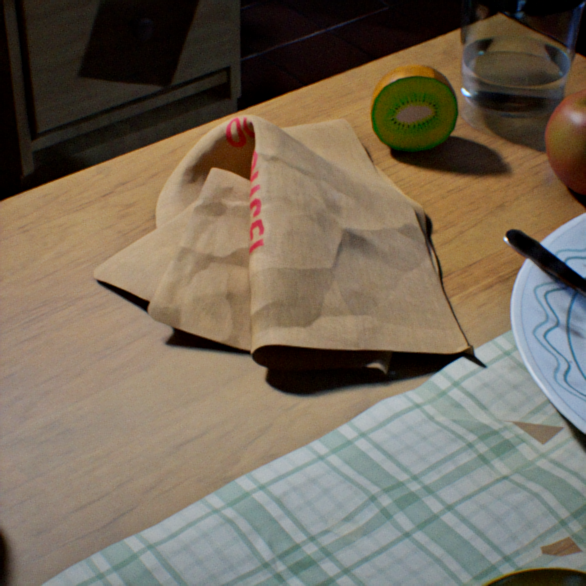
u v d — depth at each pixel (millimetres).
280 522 660
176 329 776
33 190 880
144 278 791
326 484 679
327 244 784
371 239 806
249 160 849
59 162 2186
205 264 786
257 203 789
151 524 663
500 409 727
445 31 2666
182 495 678
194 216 806
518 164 913
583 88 991
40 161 2179
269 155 803
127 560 641
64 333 772
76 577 632
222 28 2230
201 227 802
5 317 782
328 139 902
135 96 2189
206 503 670
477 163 913
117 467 692
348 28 2668
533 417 724
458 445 702
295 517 664
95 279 810
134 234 845
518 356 755
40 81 2064
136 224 853
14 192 2193
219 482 685
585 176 858
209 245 795
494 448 703
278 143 811
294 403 731
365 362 743
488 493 678
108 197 875
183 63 2216
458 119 955
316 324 744
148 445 705
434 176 900
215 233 800
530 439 712
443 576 638
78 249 832
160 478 687
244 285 784
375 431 711
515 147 929
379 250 802
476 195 884
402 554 648
